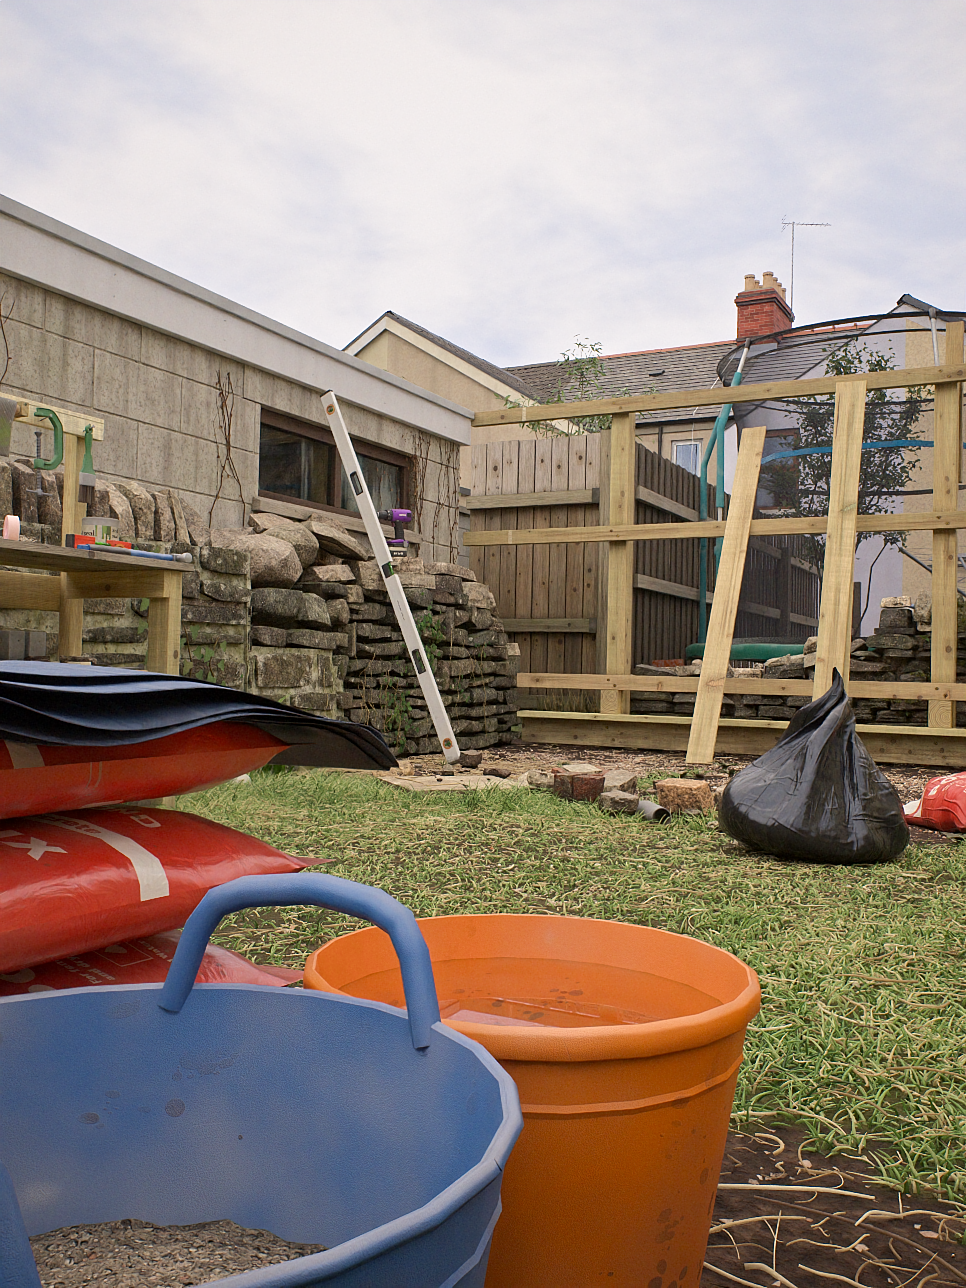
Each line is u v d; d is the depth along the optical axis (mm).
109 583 3148
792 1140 1001
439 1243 374
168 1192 588
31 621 3367
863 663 5675
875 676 5680
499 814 3192
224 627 4035
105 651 3599
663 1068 607
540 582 7134
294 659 4330
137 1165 588
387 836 2736
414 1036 552
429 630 5456
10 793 679
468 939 850
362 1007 583
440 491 6320
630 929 833
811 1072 1141
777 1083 1139
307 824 2857
